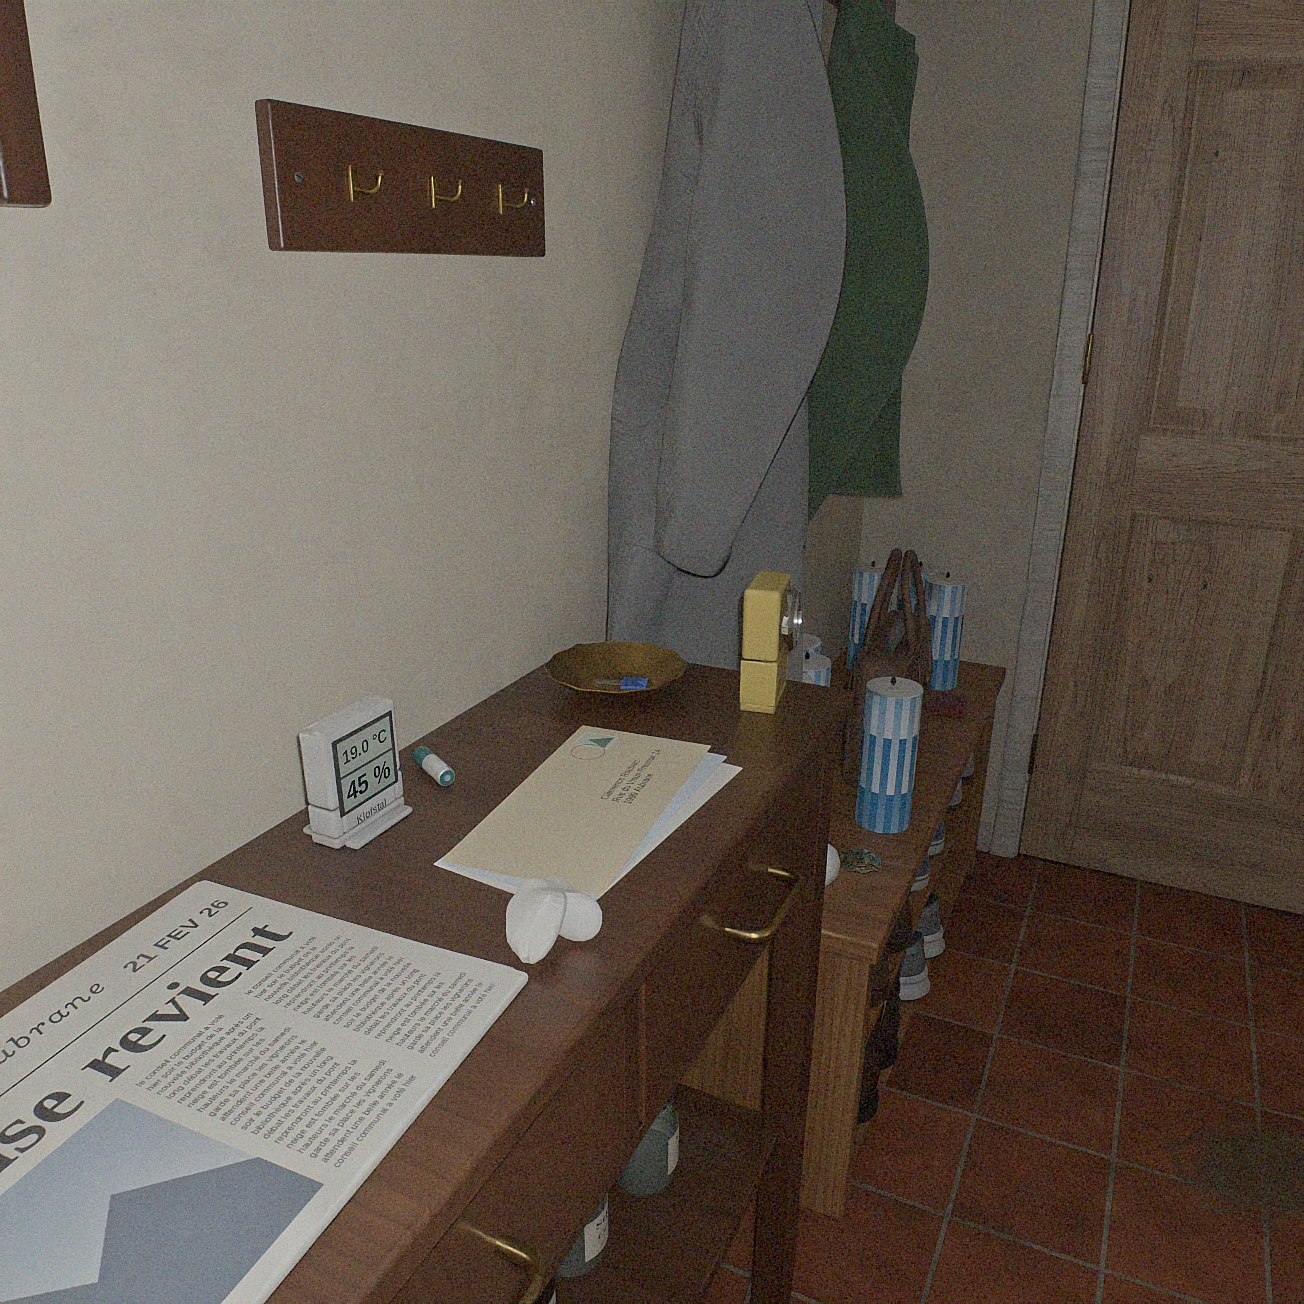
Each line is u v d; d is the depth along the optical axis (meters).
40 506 0.537
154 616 0.614
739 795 0.756
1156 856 2.070
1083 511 1.929
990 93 1.773
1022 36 1.722
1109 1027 1.692
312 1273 0.385
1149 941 1.915
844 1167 1.308
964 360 1.938
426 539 0.841
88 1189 0.411
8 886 0.552
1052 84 1.726
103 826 0.603
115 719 0.600
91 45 0.516
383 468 0.780
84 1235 0.390
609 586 1.068
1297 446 1.735
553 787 0.760
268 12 0.613
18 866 0.556
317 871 0.657
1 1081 0.467
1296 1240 1.291
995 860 2.192
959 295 1.905
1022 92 1.750
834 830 1.414
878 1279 1.258
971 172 1.828
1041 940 1.923
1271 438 1.755
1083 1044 1.654
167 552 0.615
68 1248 0.384
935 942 1.788
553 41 0.886
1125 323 1.796
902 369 1.418
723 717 0.890
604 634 1.156
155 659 0.619
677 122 1.031
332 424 0.724
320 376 0.706
